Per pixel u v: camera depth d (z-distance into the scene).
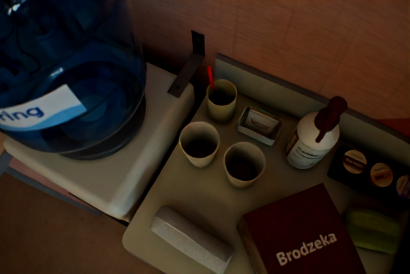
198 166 0.618
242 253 0.569
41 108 0.342
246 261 0.564
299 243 0.430
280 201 0.452
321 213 0.444
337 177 0.597
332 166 0.602
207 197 0.608
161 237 0.561
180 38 0.647
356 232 0.547
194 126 0.580
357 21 0.401
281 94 0.614
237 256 0.568
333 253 0.423
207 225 0.589
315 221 0.440
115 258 1.426
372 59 0.445
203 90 0.796
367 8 0.373
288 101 0.624
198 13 0.553
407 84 0.443
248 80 0.628
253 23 0.508
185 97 0.632
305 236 0.433
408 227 0.555
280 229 0.438
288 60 0.544
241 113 0.672
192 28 0.599
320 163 0.626
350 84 0.517
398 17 0.351
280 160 0.631
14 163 0.808
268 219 0.443
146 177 0.614
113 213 0.562
